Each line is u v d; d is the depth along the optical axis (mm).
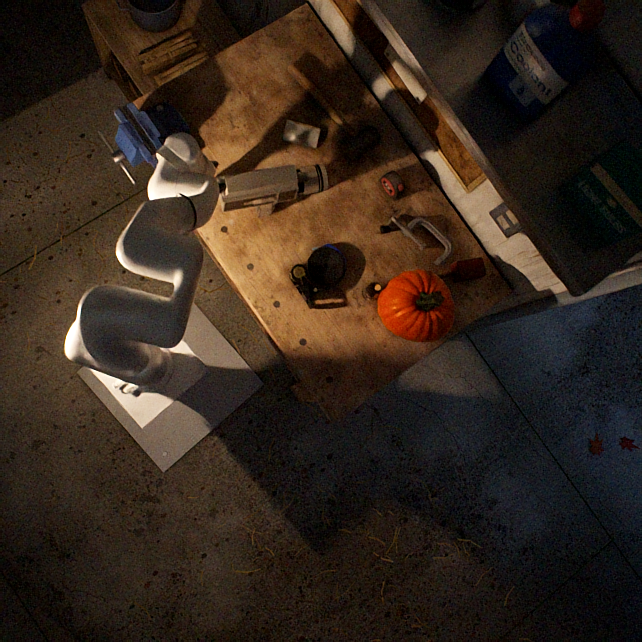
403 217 1741
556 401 2665
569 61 878
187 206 1194
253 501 2418
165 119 1602
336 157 1737
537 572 2547
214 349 2466
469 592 2493
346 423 2516
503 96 1026
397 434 2541
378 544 2467
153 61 2110
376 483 2500
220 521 2389
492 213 1546
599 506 2627
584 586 2568
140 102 1675
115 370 1119
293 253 1679
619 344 2748
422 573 2475
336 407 1637
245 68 1734
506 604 2509
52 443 2339
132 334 1042
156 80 2103
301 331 1651
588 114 1060
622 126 1067
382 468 2512
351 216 1719
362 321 1680
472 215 1725
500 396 2631
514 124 1036
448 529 2517
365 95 1777
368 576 2443
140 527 2343
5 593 2243
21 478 2305
